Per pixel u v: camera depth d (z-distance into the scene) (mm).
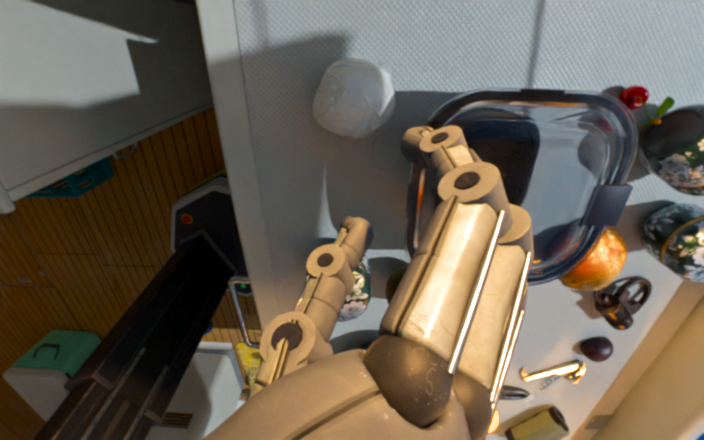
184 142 1335
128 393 741
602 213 289
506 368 92
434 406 51
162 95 842
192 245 1170
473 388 66
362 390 50
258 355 2015
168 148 1348
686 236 344
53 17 510
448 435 53
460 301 63
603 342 512
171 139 1328
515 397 530
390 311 63
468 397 64
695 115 291
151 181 1427
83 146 586
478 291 64
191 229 1248
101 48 621
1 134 435
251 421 50
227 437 51
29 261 1687
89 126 599
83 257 1659
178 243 1283
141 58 748
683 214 361
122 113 691
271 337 112
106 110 642
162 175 1412
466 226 72
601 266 370
